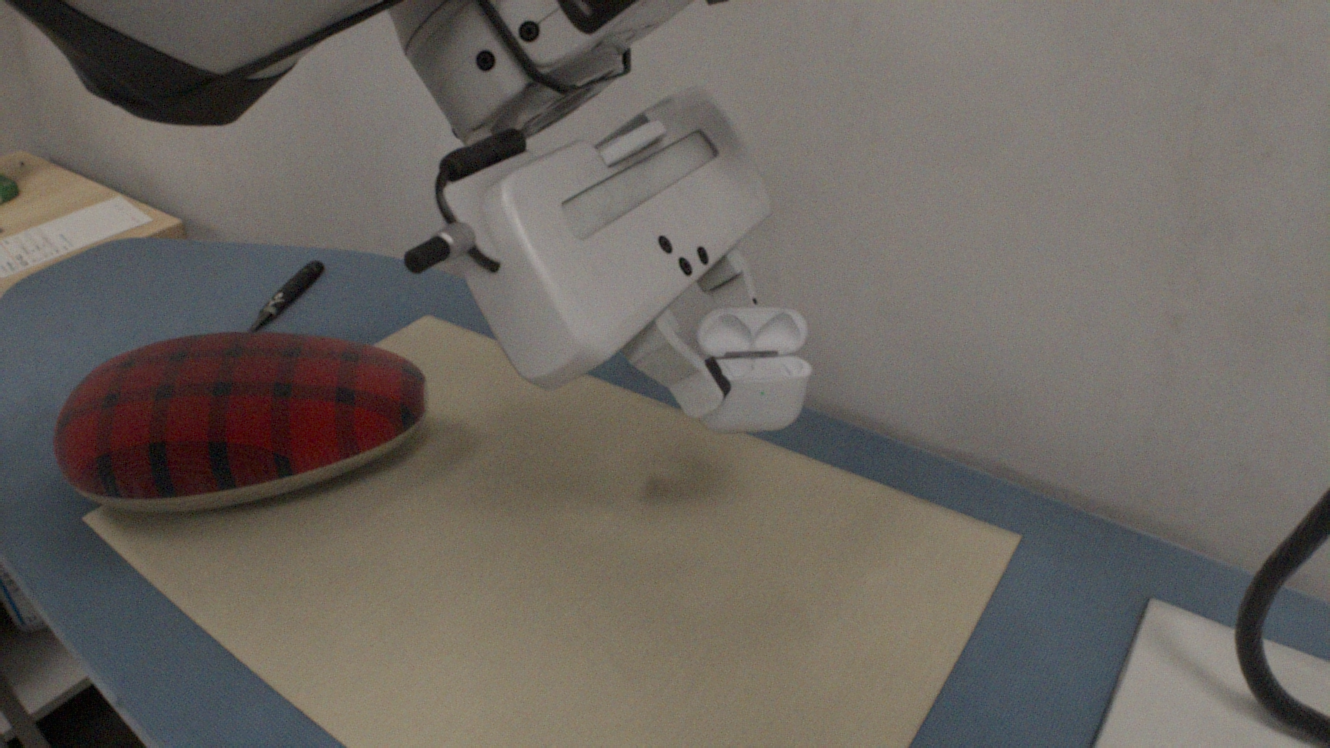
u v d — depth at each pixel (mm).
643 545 500
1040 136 507
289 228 1060
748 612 457
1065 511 513
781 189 632
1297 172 424
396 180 891
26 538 499
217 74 292
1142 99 461
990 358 589
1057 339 554
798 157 612
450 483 546
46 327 724
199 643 437
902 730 392
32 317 741
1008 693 407
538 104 366
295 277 767
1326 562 494
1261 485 505
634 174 388
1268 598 341
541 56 347
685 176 416
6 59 1399
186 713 399
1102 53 464
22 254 1060
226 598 463
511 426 595
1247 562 529
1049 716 394
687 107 421
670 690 416
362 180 927
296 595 467
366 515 522
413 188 880
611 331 328
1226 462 514
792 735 393
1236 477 514
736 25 596
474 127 370
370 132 884
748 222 445
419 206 886
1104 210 502
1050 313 550
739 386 398
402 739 392
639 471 554
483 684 420
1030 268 546
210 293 767
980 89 516
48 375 658
